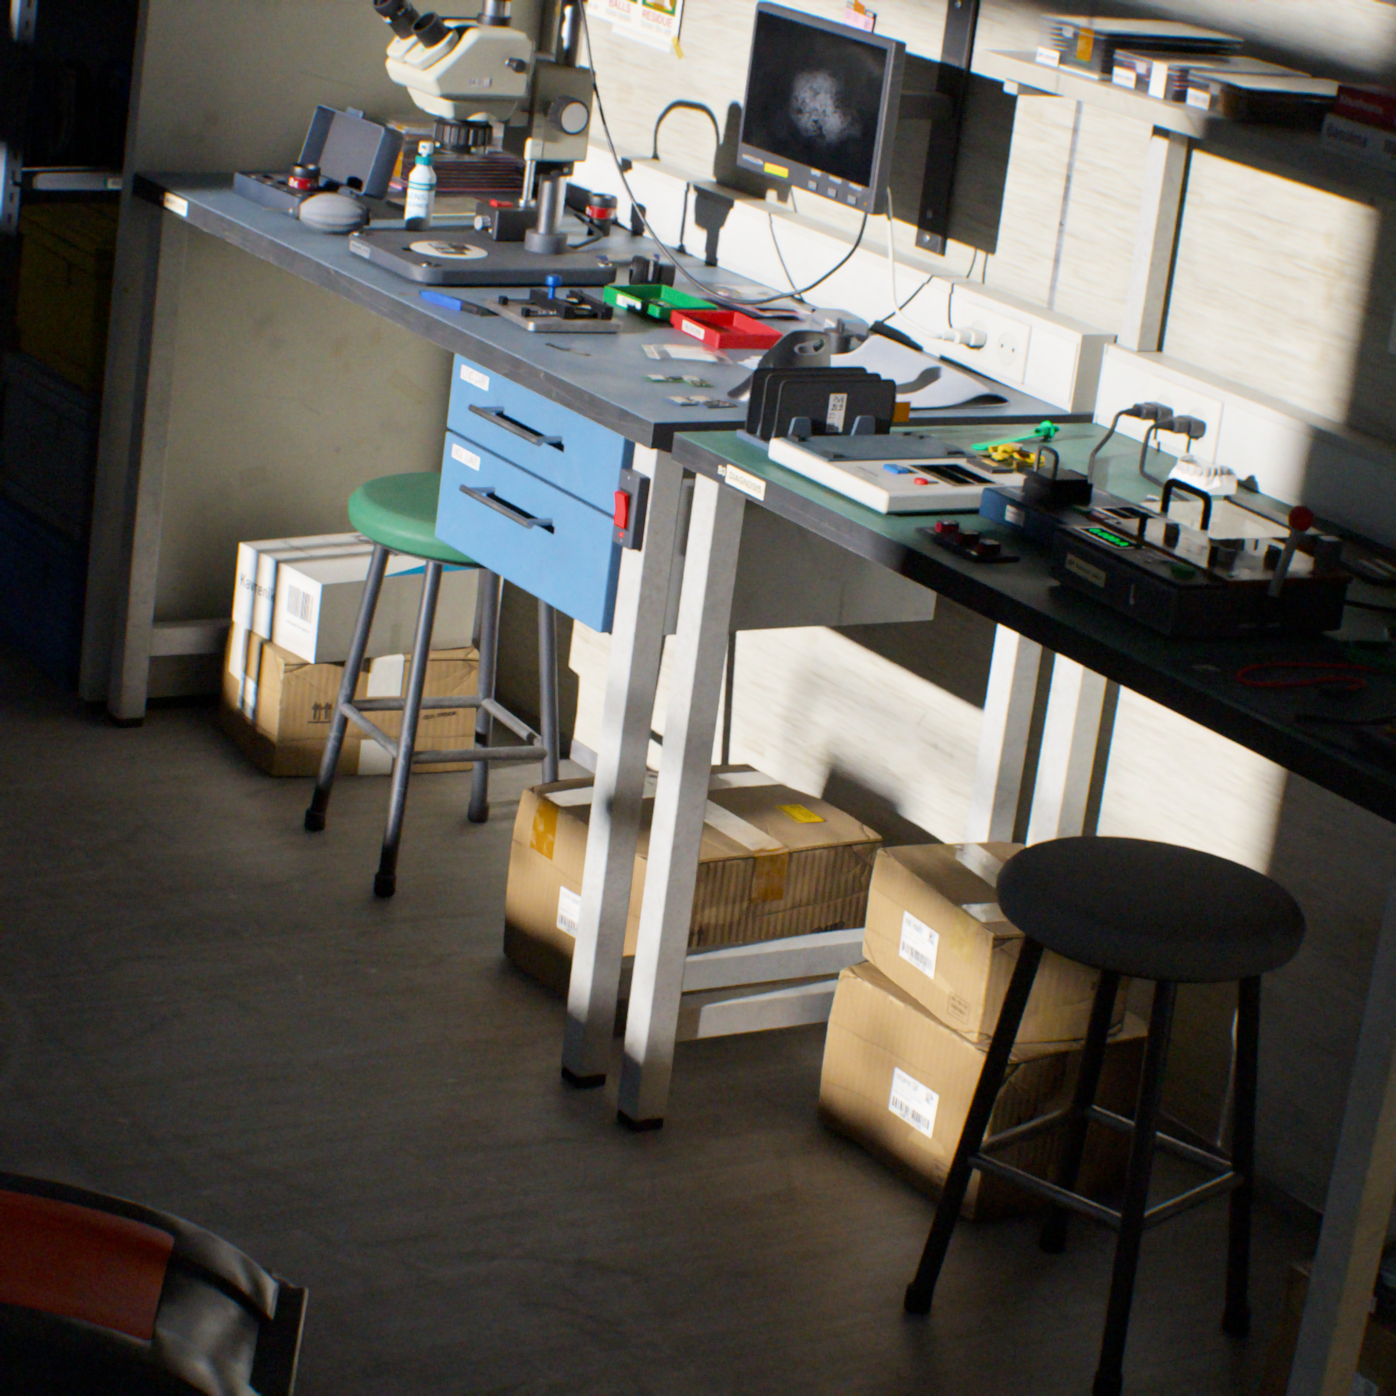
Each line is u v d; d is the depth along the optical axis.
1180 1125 4.153
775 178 4.360
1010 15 4.294
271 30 4.953
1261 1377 3.631
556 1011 4.326
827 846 4.344
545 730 4.672
